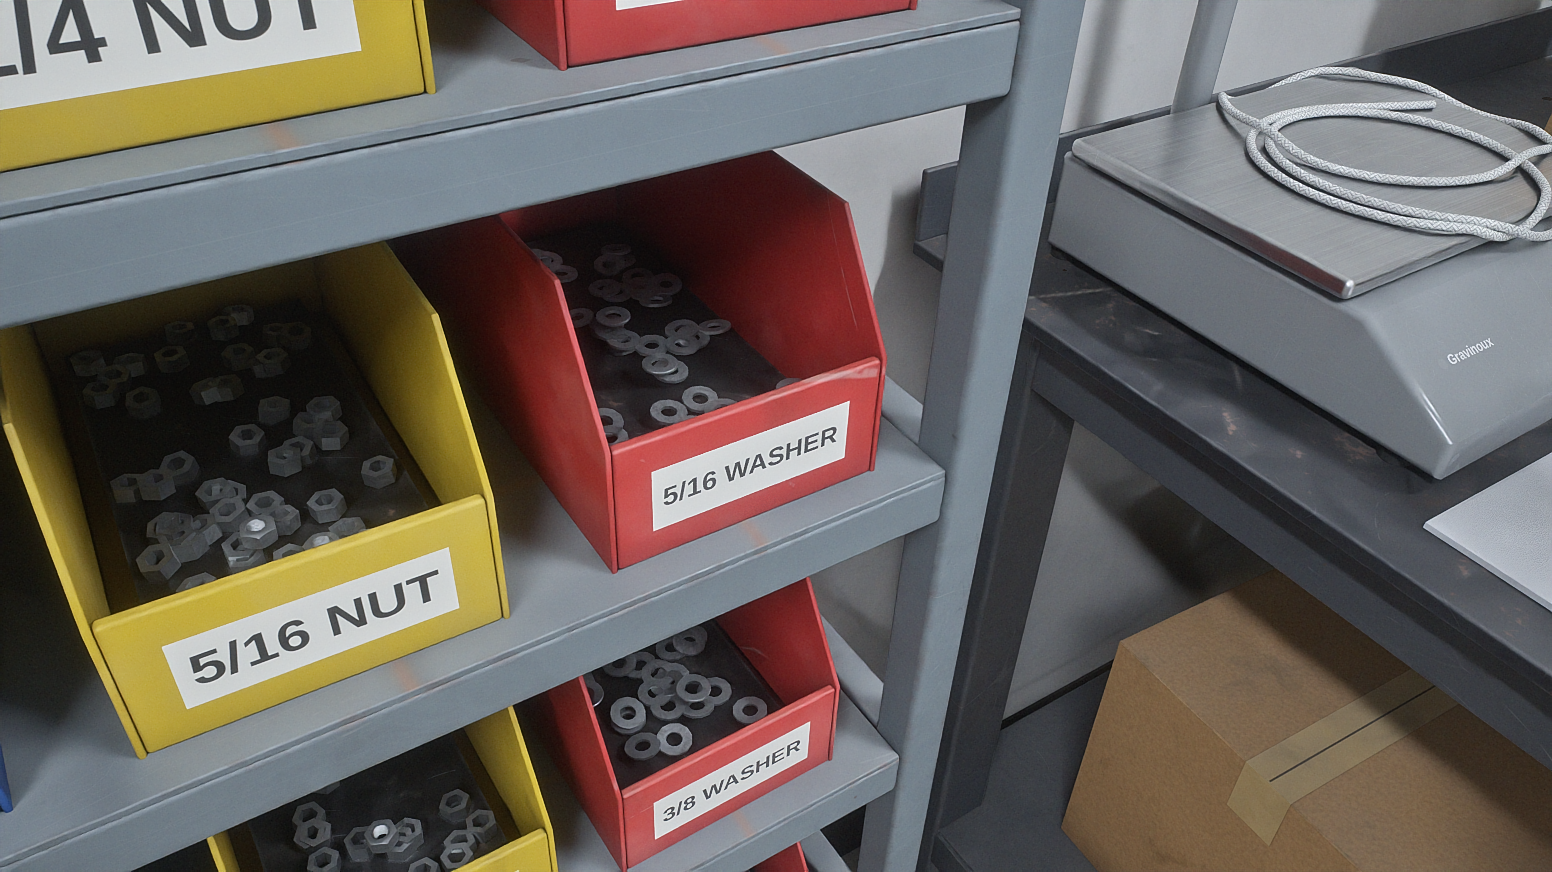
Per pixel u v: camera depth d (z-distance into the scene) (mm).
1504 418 693
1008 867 1252
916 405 617
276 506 483
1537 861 939
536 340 492
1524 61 1302
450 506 436
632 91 363
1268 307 746
